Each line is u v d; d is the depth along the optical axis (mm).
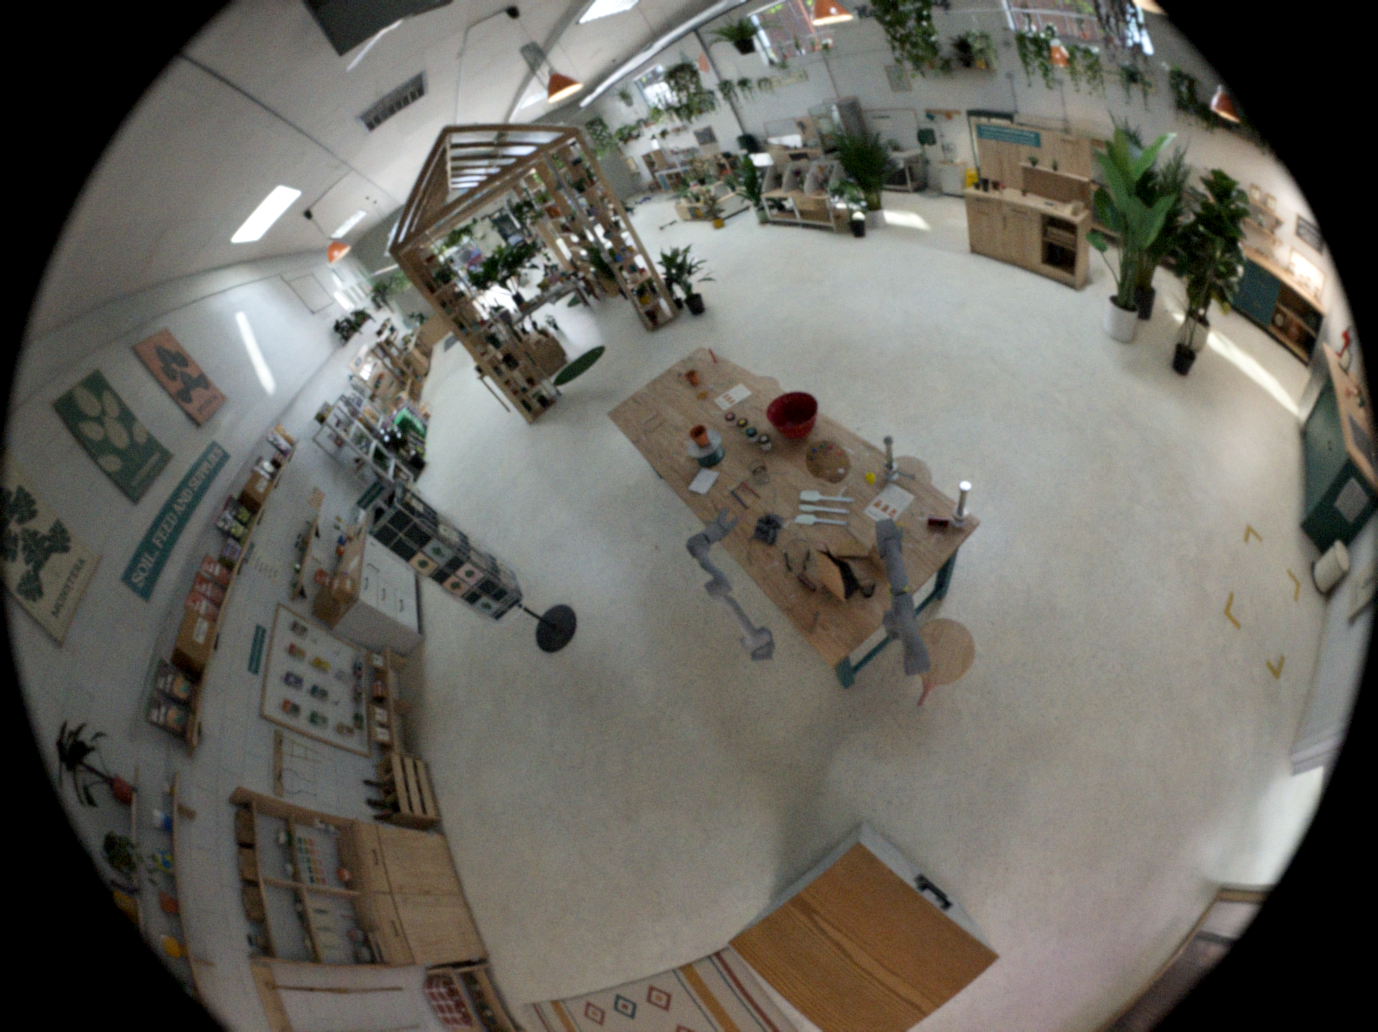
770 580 1837
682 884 1764
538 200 5874
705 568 1412
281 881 947
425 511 2133
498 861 2140
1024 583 1954
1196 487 1502
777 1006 1126
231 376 2940
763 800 1925
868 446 2023
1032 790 1344
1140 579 1549
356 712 2735
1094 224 3111
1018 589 1955
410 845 1986
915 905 854
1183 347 1728
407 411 6649
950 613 2083
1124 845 855
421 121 4660
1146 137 1408
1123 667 1390
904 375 3210
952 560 1810
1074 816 1134
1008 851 1221
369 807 2162
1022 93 2561
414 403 8435
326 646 2873
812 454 2133
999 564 2088
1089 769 1227
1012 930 929
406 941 1284
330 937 983
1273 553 865
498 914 1873
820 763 1933
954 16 2129
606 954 1570
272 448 3405
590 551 3472
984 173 3155
